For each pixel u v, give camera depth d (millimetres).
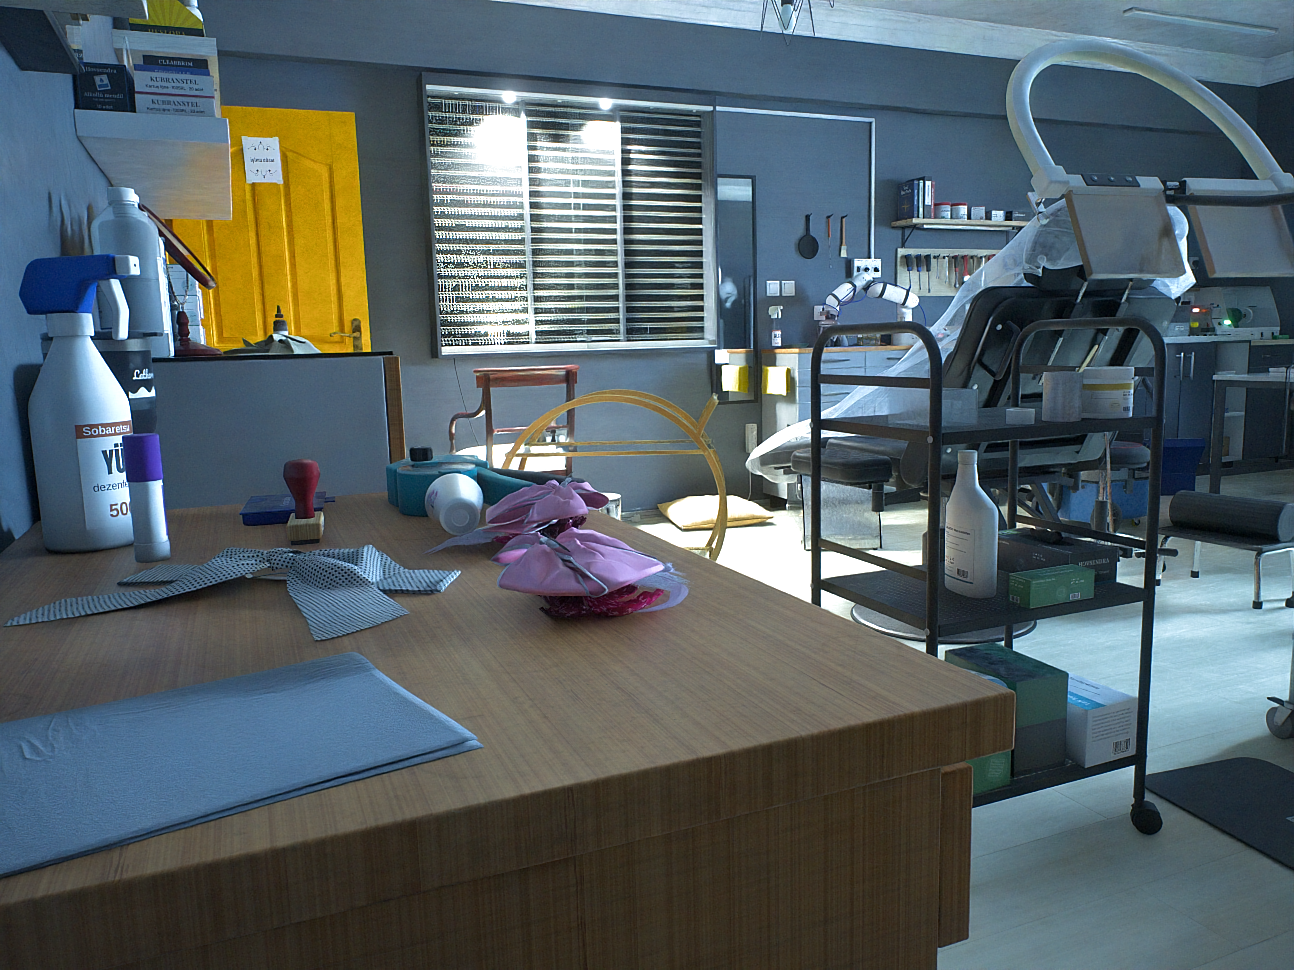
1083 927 1559
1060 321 1917
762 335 5459
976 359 2565
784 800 383
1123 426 1701
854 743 393
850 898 410
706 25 4996
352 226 4412
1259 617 3189
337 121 4334
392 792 344
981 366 2584
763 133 5304
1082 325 1867
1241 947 1498
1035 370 1996
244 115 4203
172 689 452
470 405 4859
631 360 5168
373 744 380
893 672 452
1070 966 1464
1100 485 3938
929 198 5564
